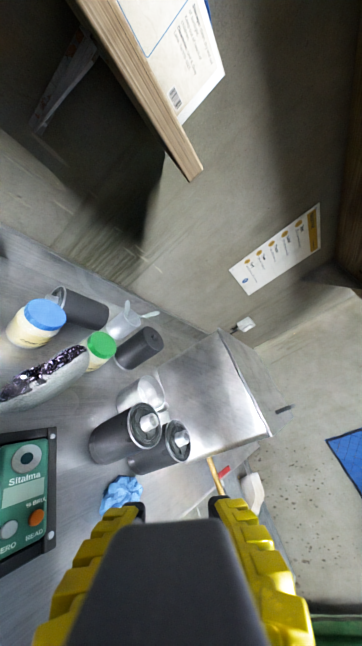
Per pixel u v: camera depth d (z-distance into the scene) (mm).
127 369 514
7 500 226
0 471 235
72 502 299
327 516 1141
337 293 1232
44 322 335
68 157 343
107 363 500
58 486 296
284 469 1308
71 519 288
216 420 494
